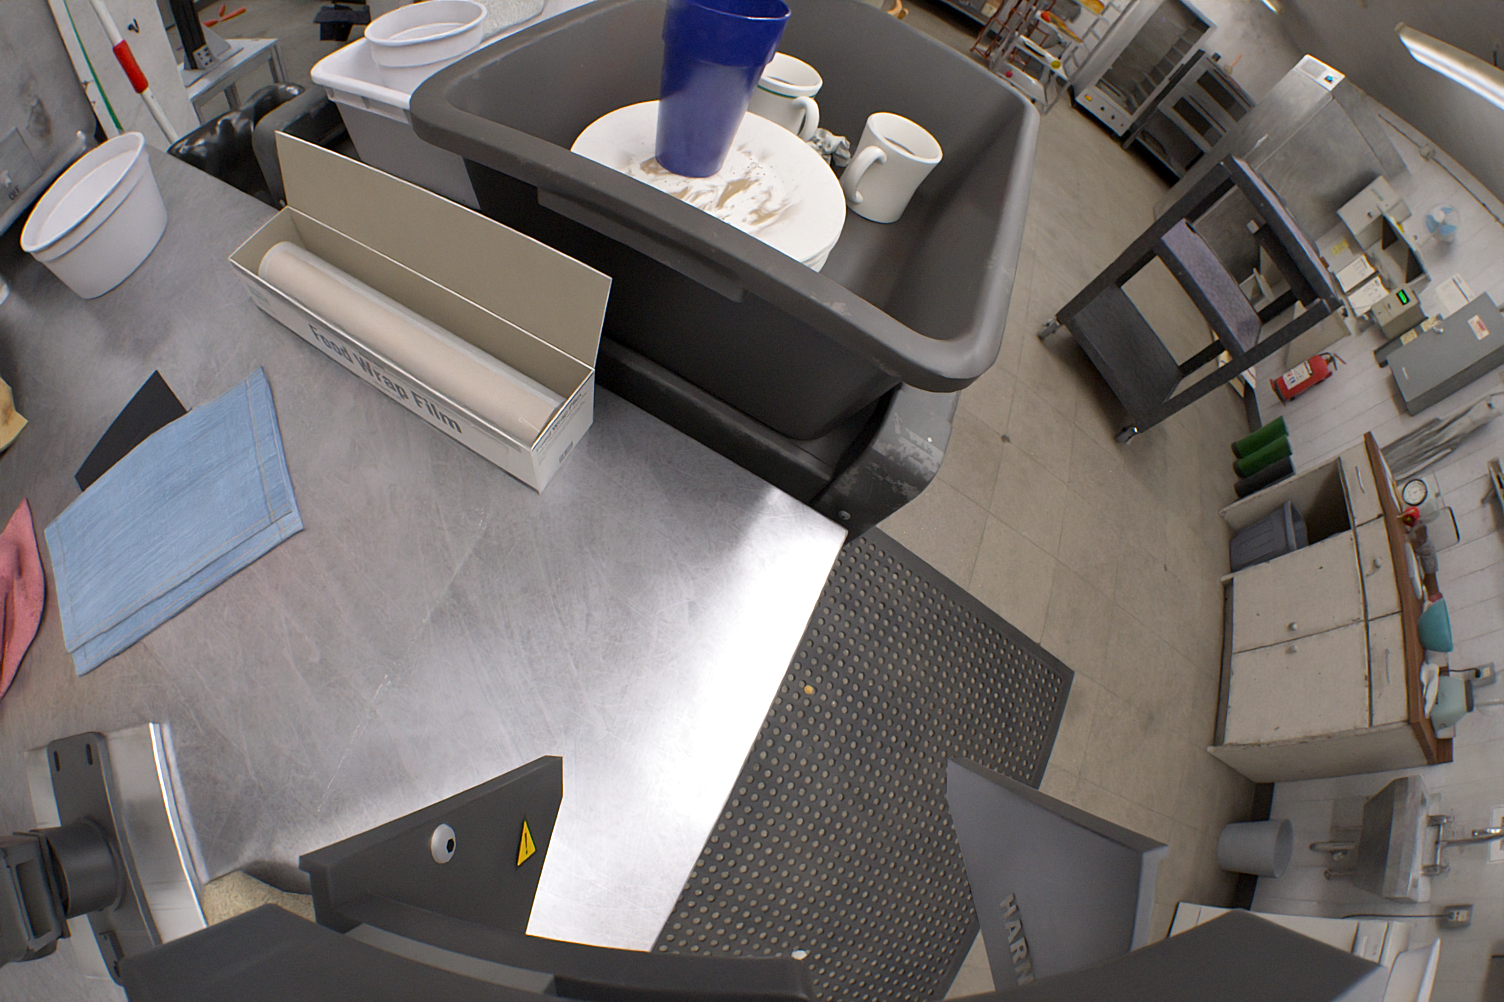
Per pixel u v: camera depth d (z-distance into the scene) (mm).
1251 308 1516
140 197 243
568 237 296
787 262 235
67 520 199
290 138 235
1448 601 953
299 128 312
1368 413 1608
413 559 309
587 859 280
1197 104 2994
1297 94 1651
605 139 359
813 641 1217
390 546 306
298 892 209
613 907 272
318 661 267
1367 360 1656
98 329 251
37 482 195
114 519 224
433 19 326
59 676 172
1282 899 1117
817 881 1024
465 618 308
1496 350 775
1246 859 1236
